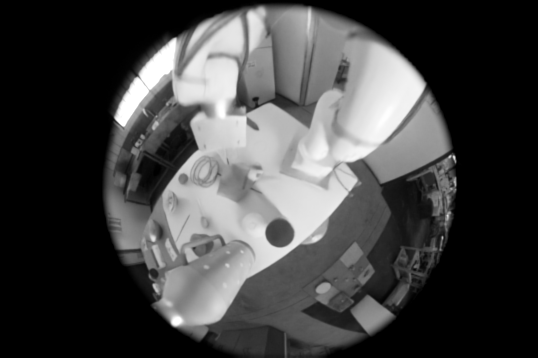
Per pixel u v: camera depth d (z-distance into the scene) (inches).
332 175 15.48
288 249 12.68
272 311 26.26
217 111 5.52
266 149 17.03
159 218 13.53
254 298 29.43
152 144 23.96
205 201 14.79
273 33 16.24
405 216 35.58
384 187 42.96
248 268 8.84
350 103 2.27
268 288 31.74
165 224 13.23
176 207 13.66
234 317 22.46
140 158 19.70
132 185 18.52
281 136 17.75
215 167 16.47
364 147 3.61
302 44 18.70
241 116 6.65
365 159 45.41
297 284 32.15
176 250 11.73
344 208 41.40
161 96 17.86
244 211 14.31
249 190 15.16
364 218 39.27
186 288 2.07
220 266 5.68
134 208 21.85
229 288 4.44
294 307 27.08
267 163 16.29
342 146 4.39
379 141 2.95
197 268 4.01
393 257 28.51
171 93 22.44
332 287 29.61
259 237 13.25
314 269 34.19
